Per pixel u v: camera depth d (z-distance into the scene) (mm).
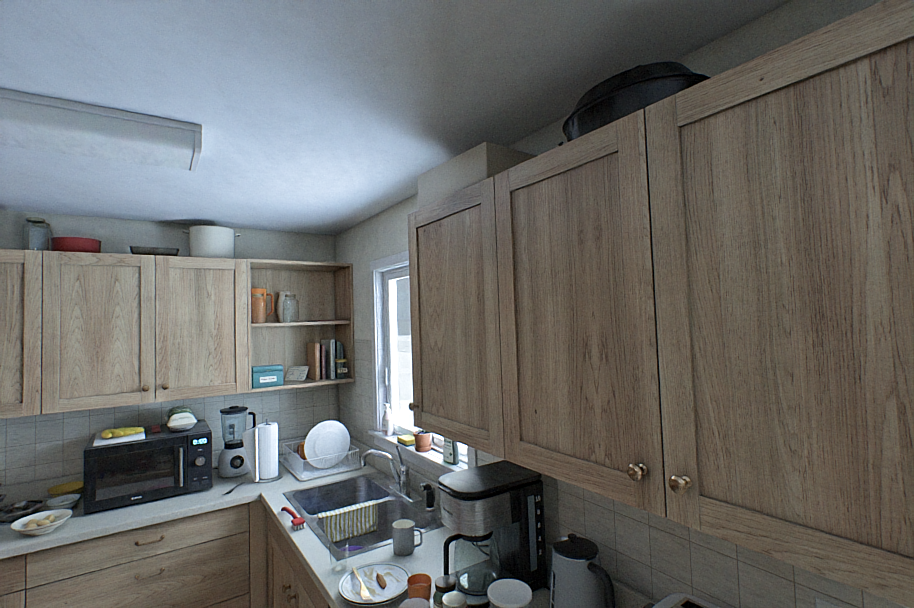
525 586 1196
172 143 1383
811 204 647
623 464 905
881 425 585
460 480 1386
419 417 1576
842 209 618
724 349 745
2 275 2053
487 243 1256
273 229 2975
